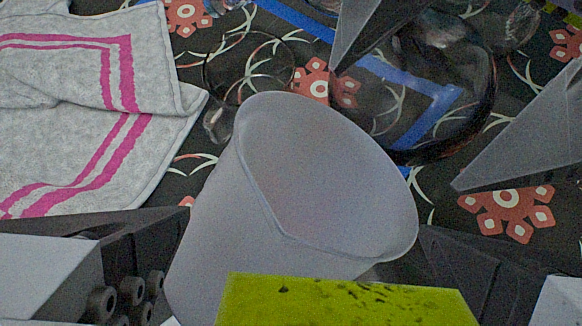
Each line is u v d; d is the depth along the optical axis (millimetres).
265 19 470
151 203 376
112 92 406
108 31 474
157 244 102
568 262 89
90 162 396
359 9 163
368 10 159
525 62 416
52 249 66
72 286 62
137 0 501
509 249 100
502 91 402
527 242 335
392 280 329
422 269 331
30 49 420
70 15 477
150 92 411
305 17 467
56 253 65
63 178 389
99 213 106
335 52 170
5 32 437
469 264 98
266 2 482
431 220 349
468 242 106
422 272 330
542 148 113
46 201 345
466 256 100
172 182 384
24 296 55
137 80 422
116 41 464
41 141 412
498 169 121
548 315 68
